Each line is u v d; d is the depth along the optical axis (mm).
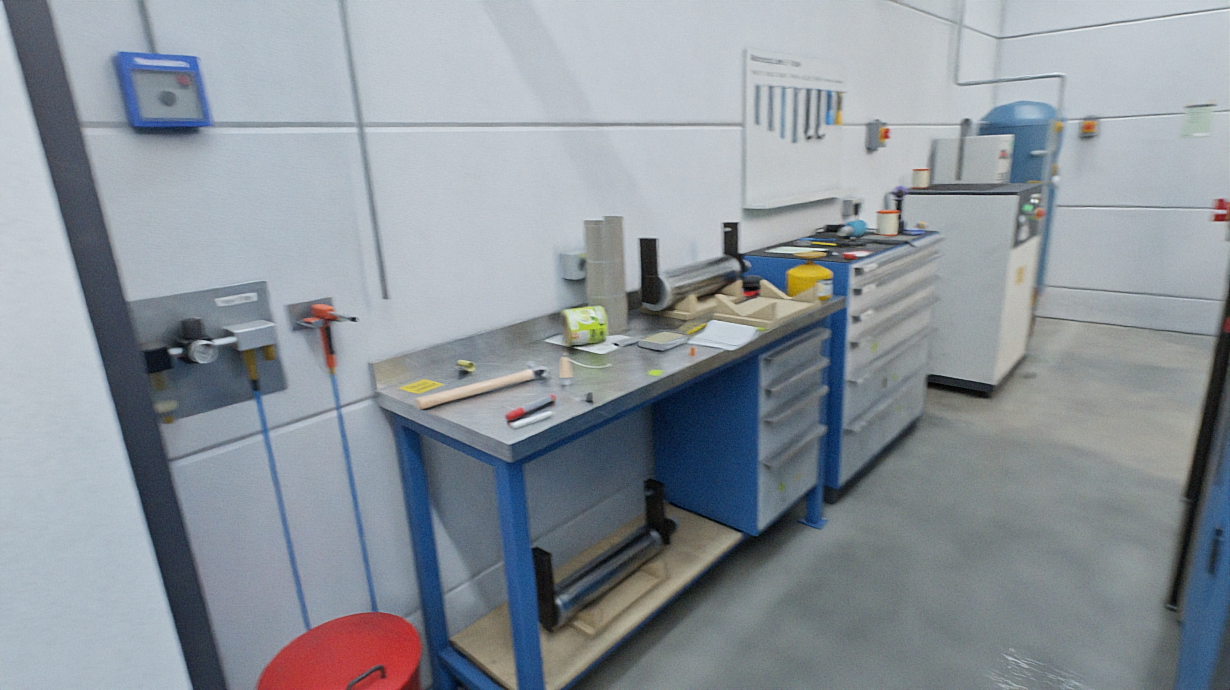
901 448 3106
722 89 2429
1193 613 1488
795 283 2233
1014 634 1914
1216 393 1817
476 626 1800
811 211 3105
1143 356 4203
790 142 2829
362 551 1605
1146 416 3323
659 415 2311
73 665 801
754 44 2541
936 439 3181
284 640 1491
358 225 1475
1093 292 4944
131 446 825
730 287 2264
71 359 756
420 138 1556
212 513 1337
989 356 3555
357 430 1547
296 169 1359
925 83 3965
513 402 1431
